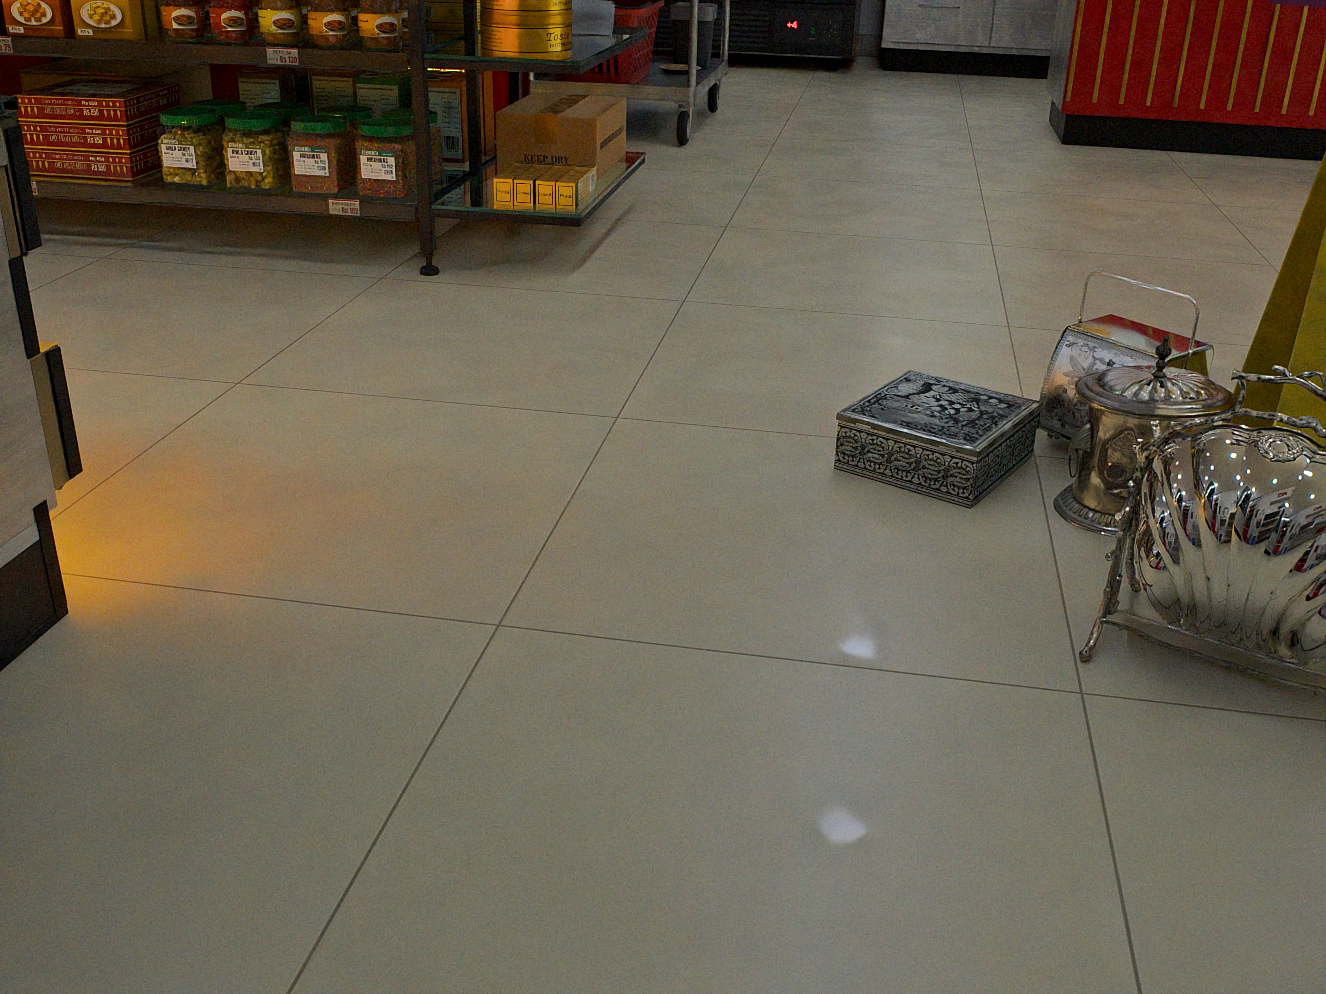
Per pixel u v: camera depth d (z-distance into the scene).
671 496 1.661
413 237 2.811
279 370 2.043
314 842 1.051
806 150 3.848
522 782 1.129
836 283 2.568
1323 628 1.205
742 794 1.122
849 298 2.477
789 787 1.132
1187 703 1.264
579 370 2.077
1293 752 1.195
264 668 1.279
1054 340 2.279
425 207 2.492
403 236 2.817
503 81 3.831
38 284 2.435
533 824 1.079
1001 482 1.723
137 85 2.708
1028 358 2.187
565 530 1.567
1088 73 3.927
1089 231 3.023
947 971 0.943
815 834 1.077
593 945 0.958
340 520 1.576
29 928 0.956
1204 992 0.929
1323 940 0.978
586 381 2.032
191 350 2.119
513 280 2.530
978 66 5.517
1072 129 4.040
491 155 3.074
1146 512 1.284
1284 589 1.196
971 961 0.952
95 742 1.163
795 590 1.448
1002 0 5.327
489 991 0.915
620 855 1.048
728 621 1.384
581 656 1.315
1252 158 3.948
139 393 1.940
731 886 1.018
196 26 2.453
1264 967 0.952
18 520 1.265
